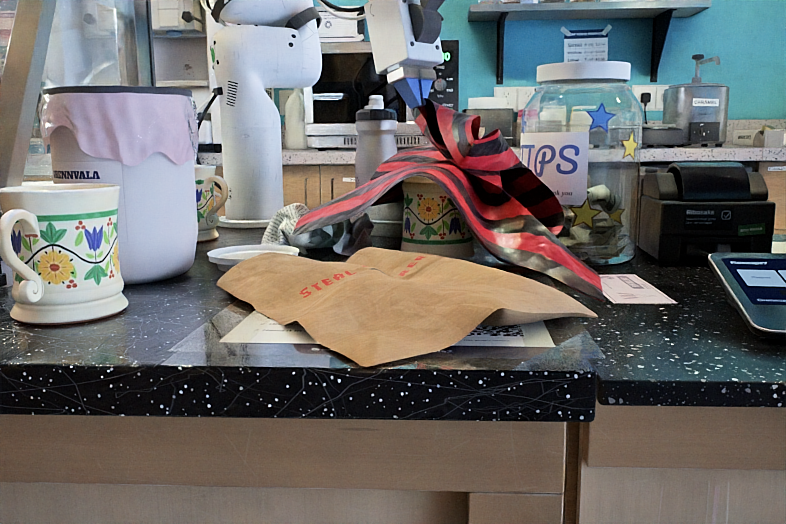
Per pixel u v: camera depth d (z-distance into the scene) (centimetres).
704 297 76.7
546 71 94.5
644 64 282.7
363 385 43.7
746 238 94.0
